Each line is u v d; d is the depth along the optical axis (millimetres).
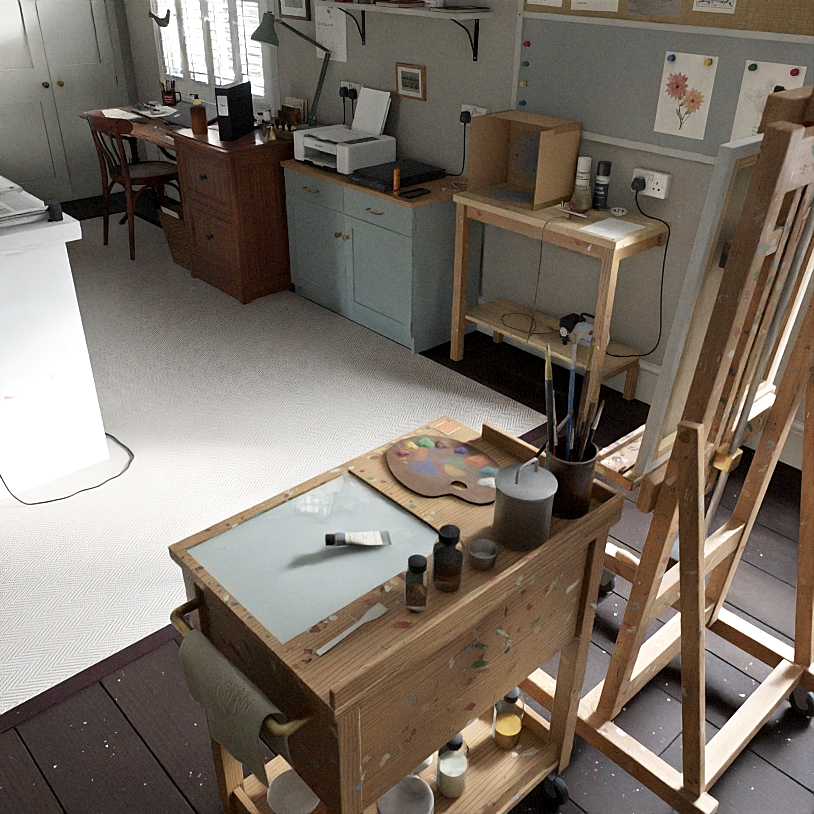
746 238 1212
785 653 1994
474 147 3300
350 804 1186
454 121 3692
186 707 2017
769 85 2618
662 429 1463
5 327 2530
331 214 3823
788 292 1428
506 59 3366
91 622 2255
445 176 3716
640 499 1518
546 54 3197
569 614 1501
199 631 1247
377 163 3784
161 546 2541
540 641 1458
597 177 3118
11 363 2586
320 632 1165
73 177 5771
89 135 5749
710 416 1390
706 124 2814
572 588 1466
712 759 1737
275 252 4243
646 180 3036
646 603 1616
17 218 2345
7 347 2558
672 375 1384
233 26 4636
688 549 1456
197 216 4272
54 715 1991
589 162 3141
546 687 1892
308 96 4414
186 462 2949
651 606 1646
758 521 2706
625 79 2983
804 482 1795
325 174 3759
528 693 1933
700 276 1286
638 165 3078
